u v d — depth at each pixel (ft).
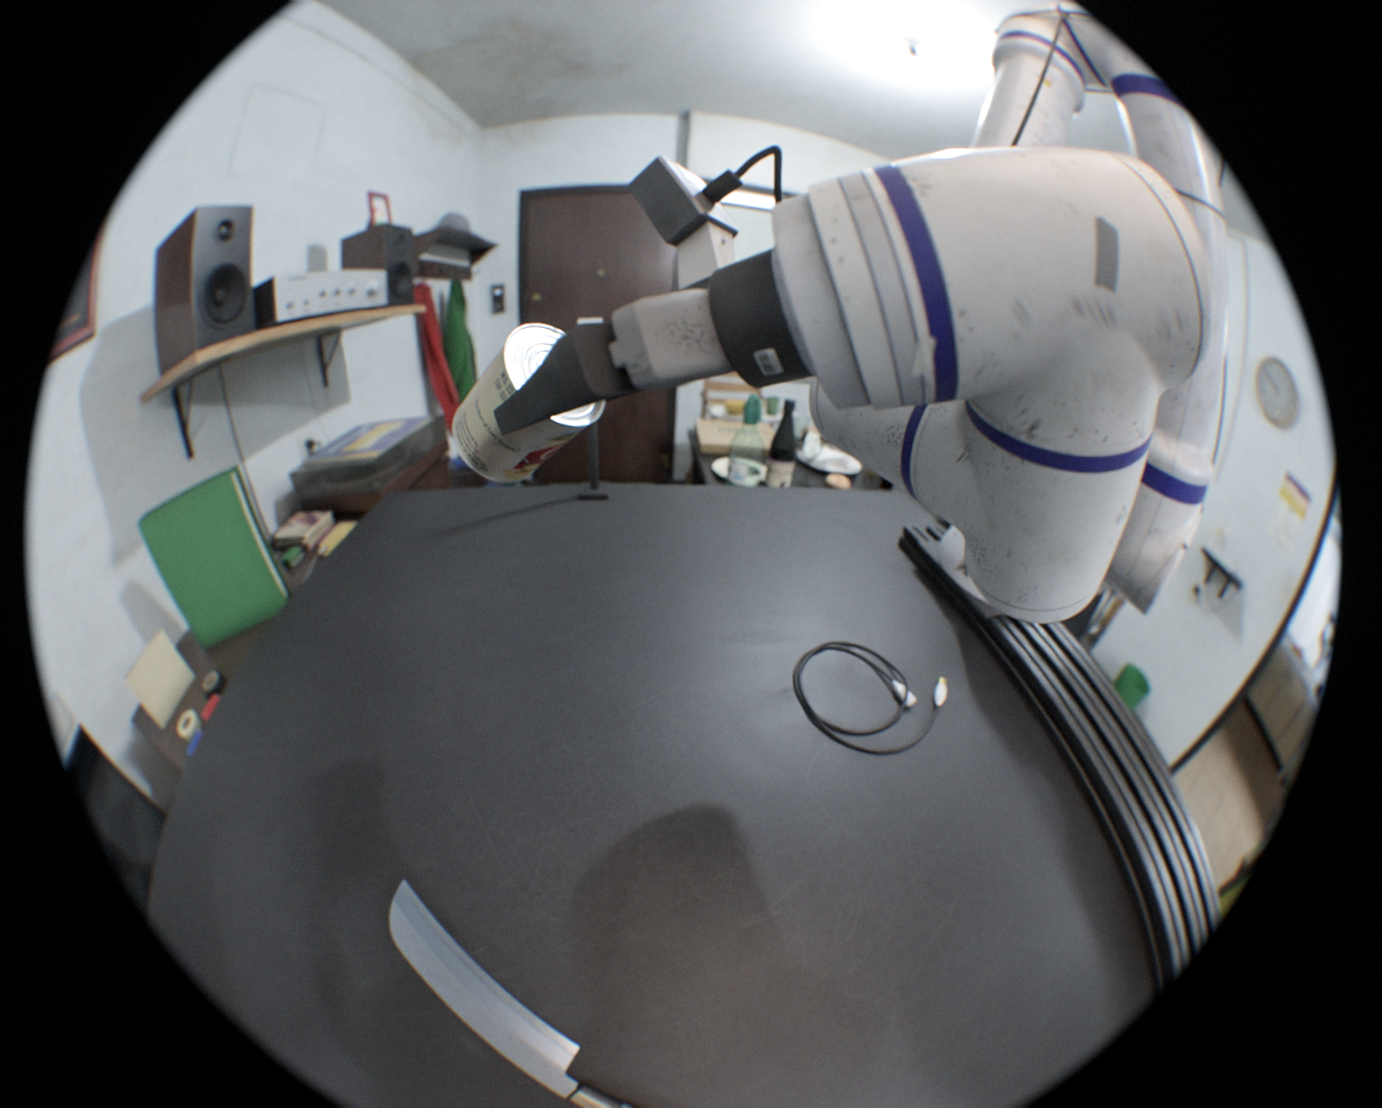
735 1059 0.337
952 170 0.216
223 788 0.535
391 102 1.937
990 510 0.500
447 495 2.476
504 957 0.526
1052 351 0.254
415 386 4.899
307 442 2.728
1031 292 0.224
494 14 1.308
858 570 1.999
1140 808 0.526
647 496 2.587
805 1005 0.456
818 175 5.404
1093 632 5.303
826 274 0.327
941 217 0.236
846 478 4.328
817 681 1.371
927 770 1.019
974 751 1.050
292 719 0.908
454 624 1.483
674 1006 0.474
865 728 1.186
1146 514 0.723
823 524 2.410
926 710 1.231
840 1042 0.339
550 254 6.322
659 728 1.186
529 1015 0.395
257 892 0.333
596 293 6.897
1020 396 0.334
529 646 1.436
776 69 2.959
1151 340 0.165
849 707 1.266
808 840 0.866
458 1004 0.362
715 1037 0.397
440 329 5.070
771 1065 0.311
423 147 3.114
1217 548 1.921
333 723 0.963
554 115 4.485
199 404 1.303
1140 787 0.575
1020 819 0.780
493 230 5.830
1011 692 1.254
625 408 8.311
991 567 0.559
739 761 1.094
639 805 0.956
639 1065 0.319
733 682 1.363
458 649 1.373
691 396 8.303
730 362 0.495
